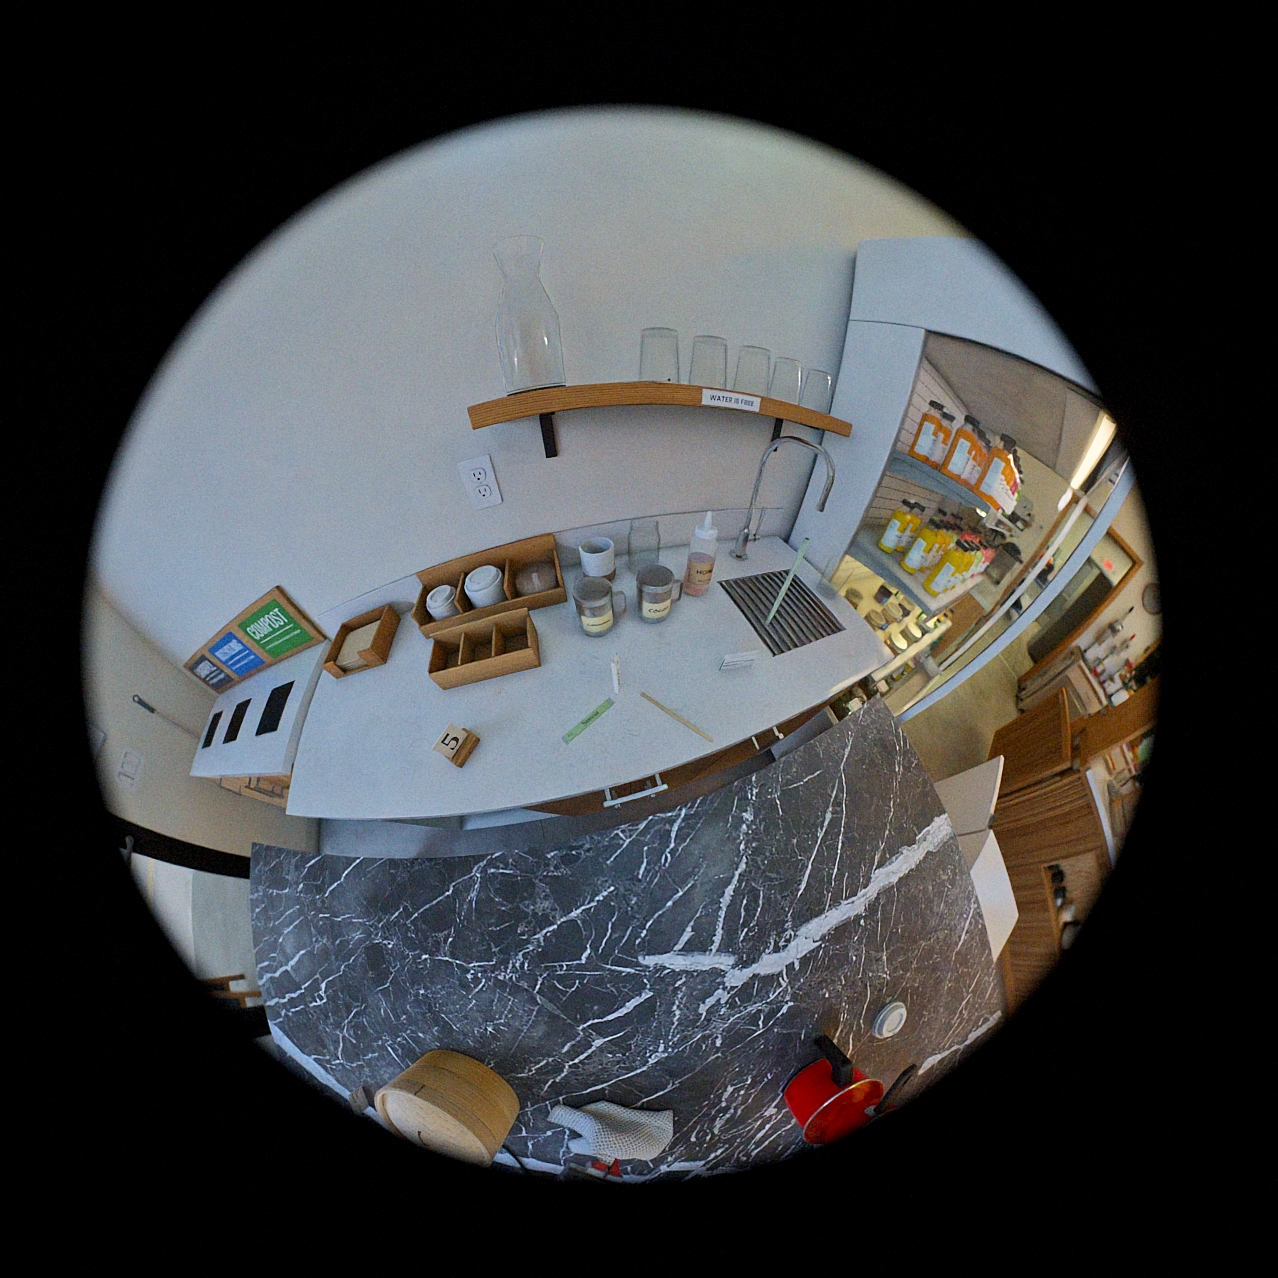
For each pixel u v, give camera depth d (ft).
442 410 1.038
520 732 1.311
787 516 2.411
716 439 1.654
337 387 0.603
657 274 0.655
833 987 0.456
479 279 0.497
